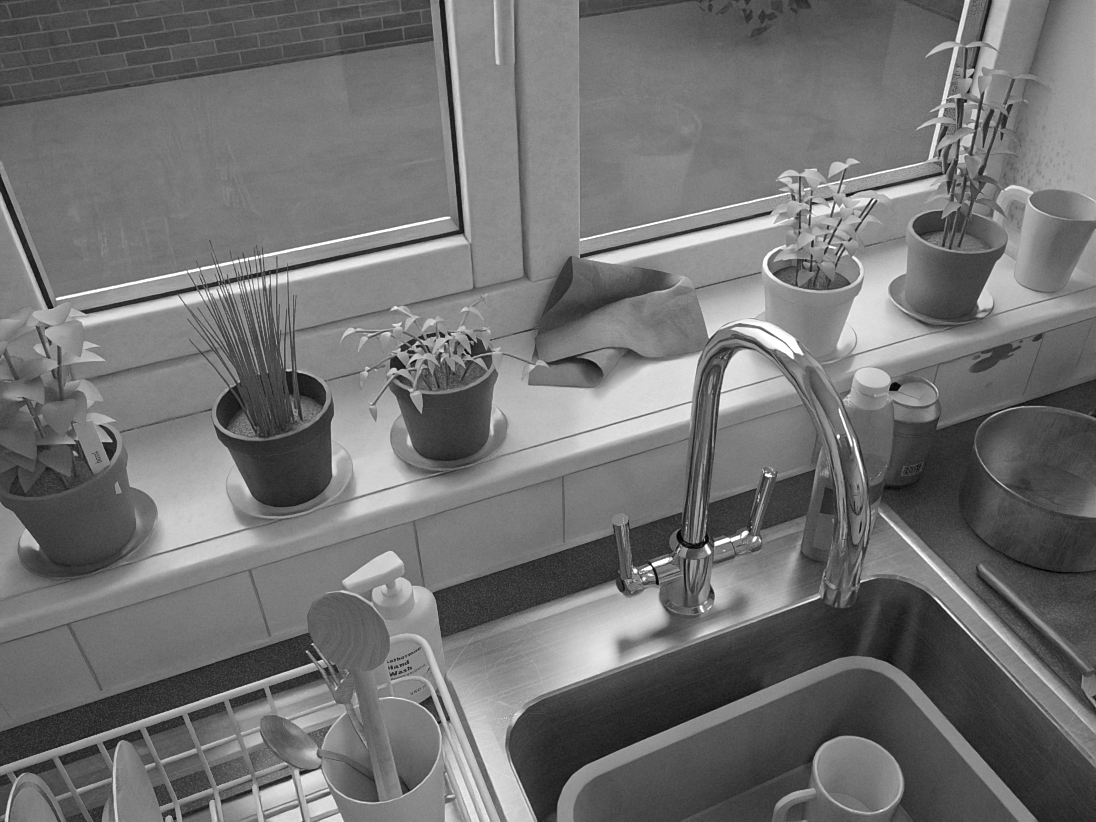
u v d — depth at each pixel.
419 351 0.875
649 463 0.987
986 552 0.991
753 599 0.947
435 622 0.829
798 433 1.053
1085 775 0.815
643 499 1.016
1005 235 1.023
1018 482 1.062
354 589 0.760
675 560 0.899
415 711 0.708
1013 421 1.051
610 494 0.992
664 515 1.037
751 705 0.909
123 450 0.790
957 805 0.883
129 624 0.846
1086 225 1.042
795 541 1.005
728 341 0.715
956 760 0.872
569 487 0.962
